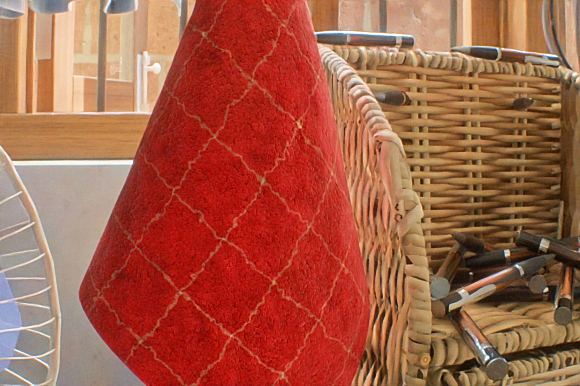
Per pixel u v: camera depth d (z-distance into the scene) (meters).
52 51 0.986
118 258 0.380
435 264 0.621
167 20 1.608
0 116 0.894
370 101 0.496
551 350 0.664
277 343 0.380
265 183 0.373
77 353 0.854
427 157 0.611
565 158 0.665
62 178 0.830
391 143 0.467
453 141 0.618
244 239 0.371
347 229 0.409
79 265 0.844
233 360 0.373
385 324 0.466
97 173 0.837
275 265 0.376
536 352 0.721
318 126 0.392
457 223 0.631
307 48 0.392
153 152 0.379
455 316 0.452
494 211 0.641
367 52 0.579
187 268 0.369
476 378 0.446
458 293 0.455
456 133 0.617
